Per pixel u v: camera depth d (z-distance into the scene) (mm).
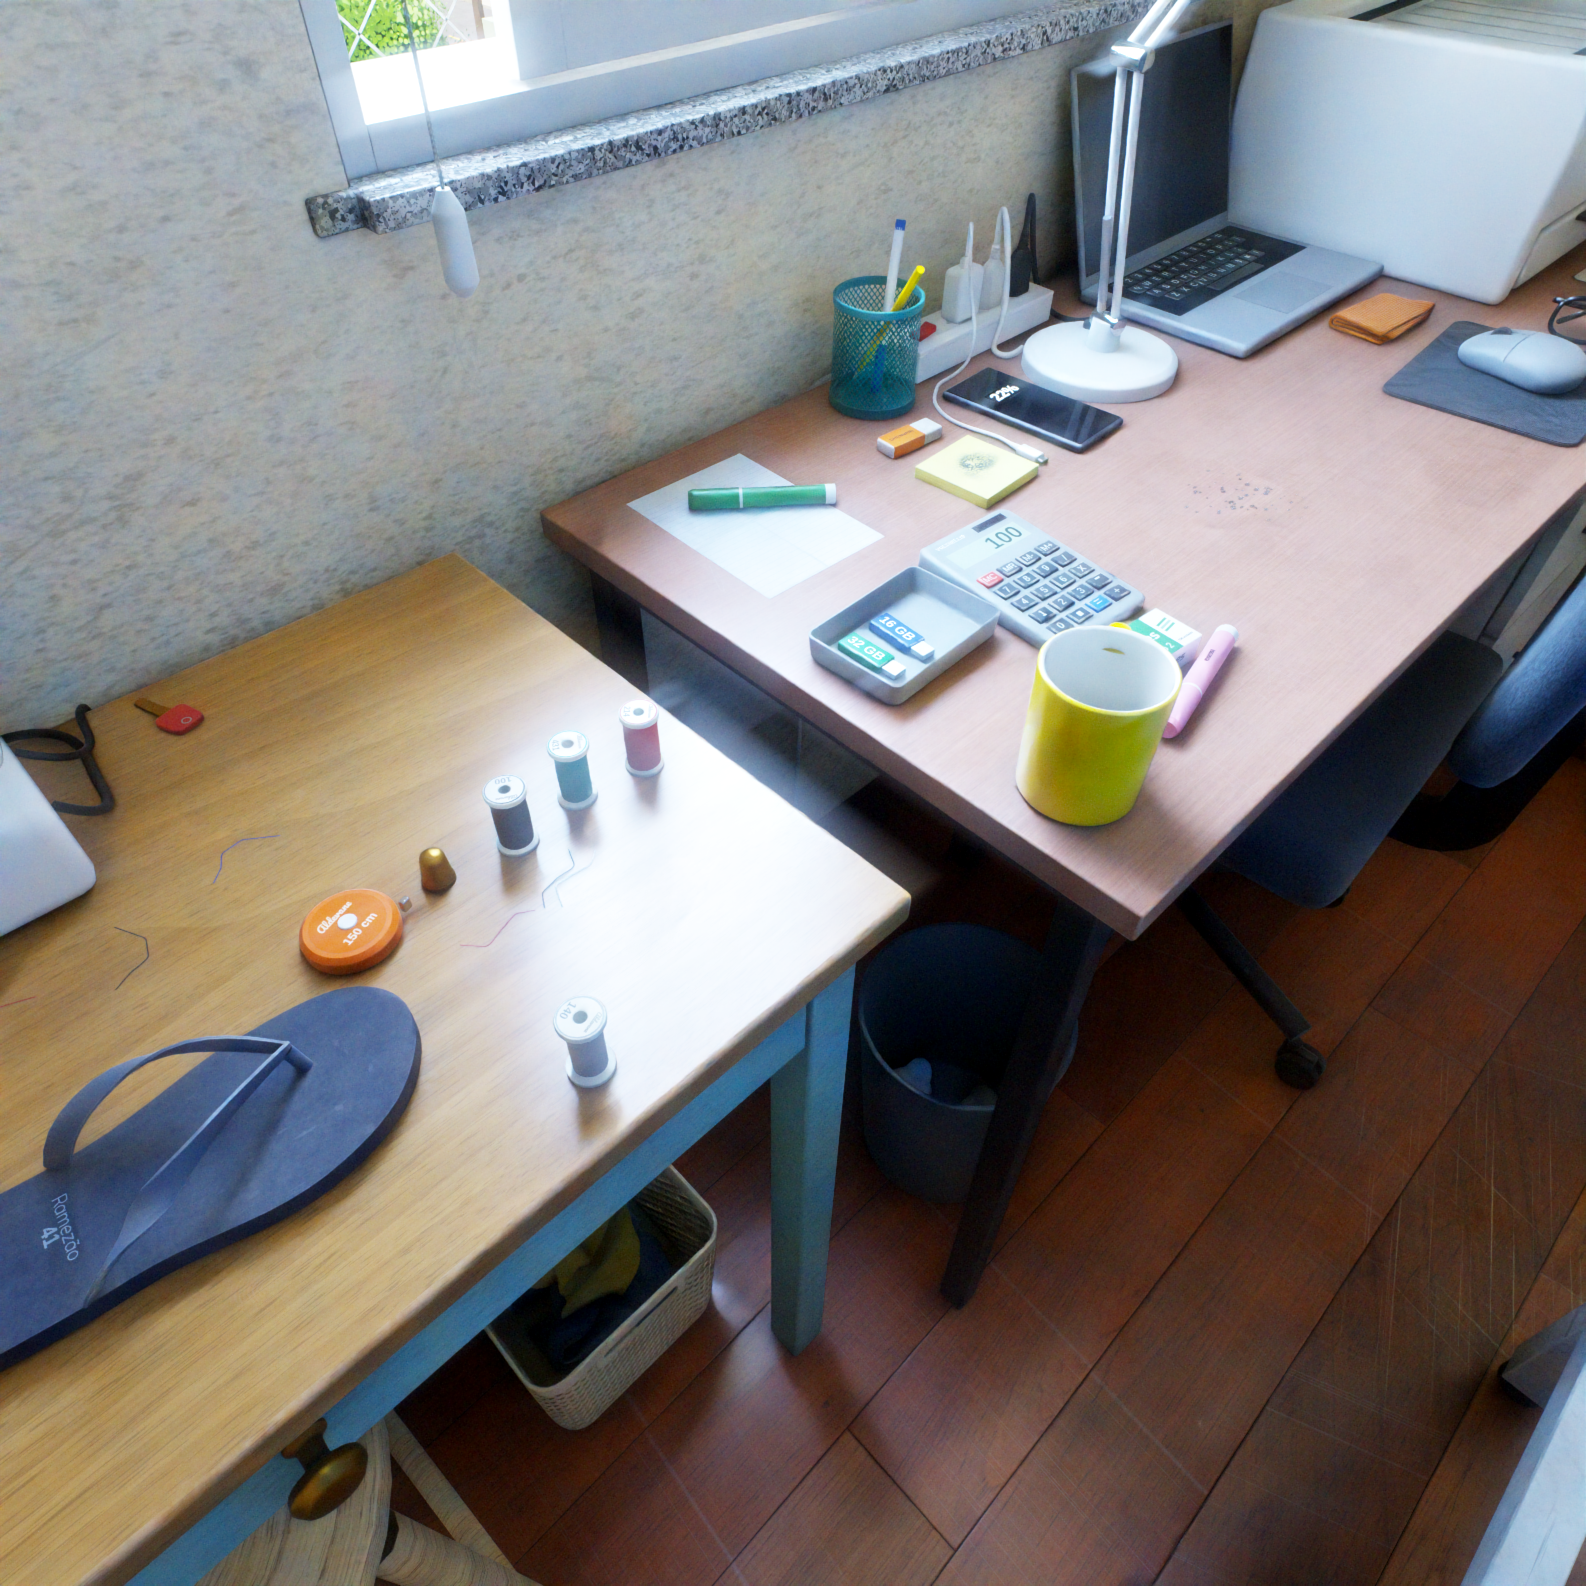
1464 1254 1224
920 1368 1134
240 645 765
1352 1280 1202
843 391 996
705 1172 1277
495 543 898
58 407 631
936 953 1227
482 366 805
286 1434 438
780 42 857
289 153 645
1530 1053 1401
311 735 701
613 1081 532
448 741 699
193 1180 481
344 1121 500
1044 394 1021
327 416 742
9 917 574
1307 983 1470
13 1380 441
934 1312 1172
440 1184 496
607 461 936
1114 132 920
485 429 834
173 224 623
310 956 568
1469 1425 1108
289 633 774
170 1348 448
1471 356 1058
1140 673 639
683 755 692
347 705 722
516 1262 553
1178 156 1215
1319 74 1185
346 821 650
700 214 871
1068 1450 1085
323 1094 511
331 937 573
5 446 623
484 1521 1041
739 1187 1265
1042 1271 1203
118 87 576
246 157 631
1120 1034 1411
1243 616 799
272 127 633
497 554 905
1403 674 1190
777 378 1030
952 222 1091
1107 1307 1178
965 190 1080
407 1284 466
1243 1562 1026
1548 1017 1438
